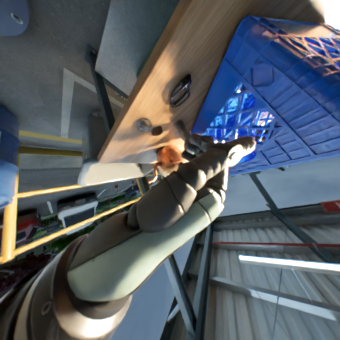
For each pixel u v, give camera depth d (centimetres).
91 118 70.9
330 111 9.3
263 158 17.0
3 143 49.8
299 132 11.9
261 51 12.1
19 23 35.2
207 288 175.4
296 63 10.2
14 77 48.1
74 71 55.3
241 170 23.0
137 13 35.9
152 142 36.1
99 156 32.2
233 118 44.8
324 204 159.2
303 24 15.7
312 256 167.8
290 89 11.3
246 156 43.3
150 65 14.7
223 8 11.5
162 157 41.6
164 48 12.9
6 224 60.4
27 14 34.4
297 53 10.3
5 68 44.6
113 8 33.0
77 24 42.3
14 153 54.8
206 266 211.2
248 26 12.6
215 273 211.7
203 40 13.7
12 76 47.5
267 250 206.0
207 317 150.2
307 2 14.3
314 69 9.5
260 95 14.0
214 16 11.9
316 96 9.8
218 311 151.5
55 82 56.0
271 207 256.4
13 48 41.0
